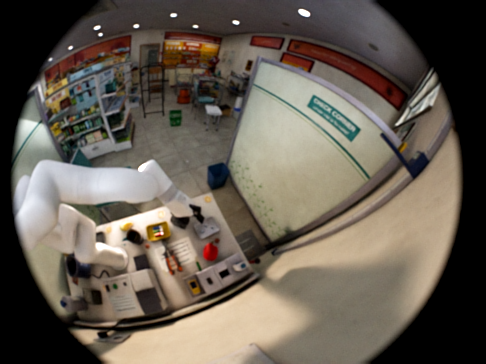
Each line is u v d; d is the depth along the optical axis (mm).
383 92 1057
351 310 75
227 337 153
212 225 686
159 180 351
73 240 149
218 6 1196
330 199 657
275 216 1148
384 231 165
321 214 729
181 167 1827
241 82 3890
